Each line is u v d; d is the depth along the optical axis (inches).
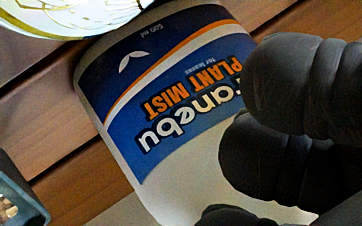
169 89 11.08
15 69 11.68
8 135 12.81
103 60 11.76
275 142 3.95
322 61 3.37
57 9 6.74
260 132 4.00
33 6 6.66
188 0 12.30
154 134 10.75
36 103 12.58
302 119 3.45
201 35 11.68
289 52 3.44
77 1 6.71
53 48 11.80
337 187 3.87
